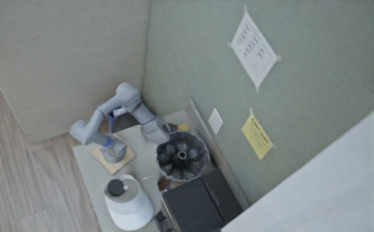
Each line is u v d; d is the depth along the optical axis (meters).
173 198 1.235
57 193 2.389
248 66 1.189
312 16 0.863
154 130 1.417
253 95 1.222
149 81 2.328
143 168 1.626
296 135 1.074
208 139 1.672
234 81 1.311
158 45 1.942
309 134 1.017
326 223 0.564
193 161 1.682
